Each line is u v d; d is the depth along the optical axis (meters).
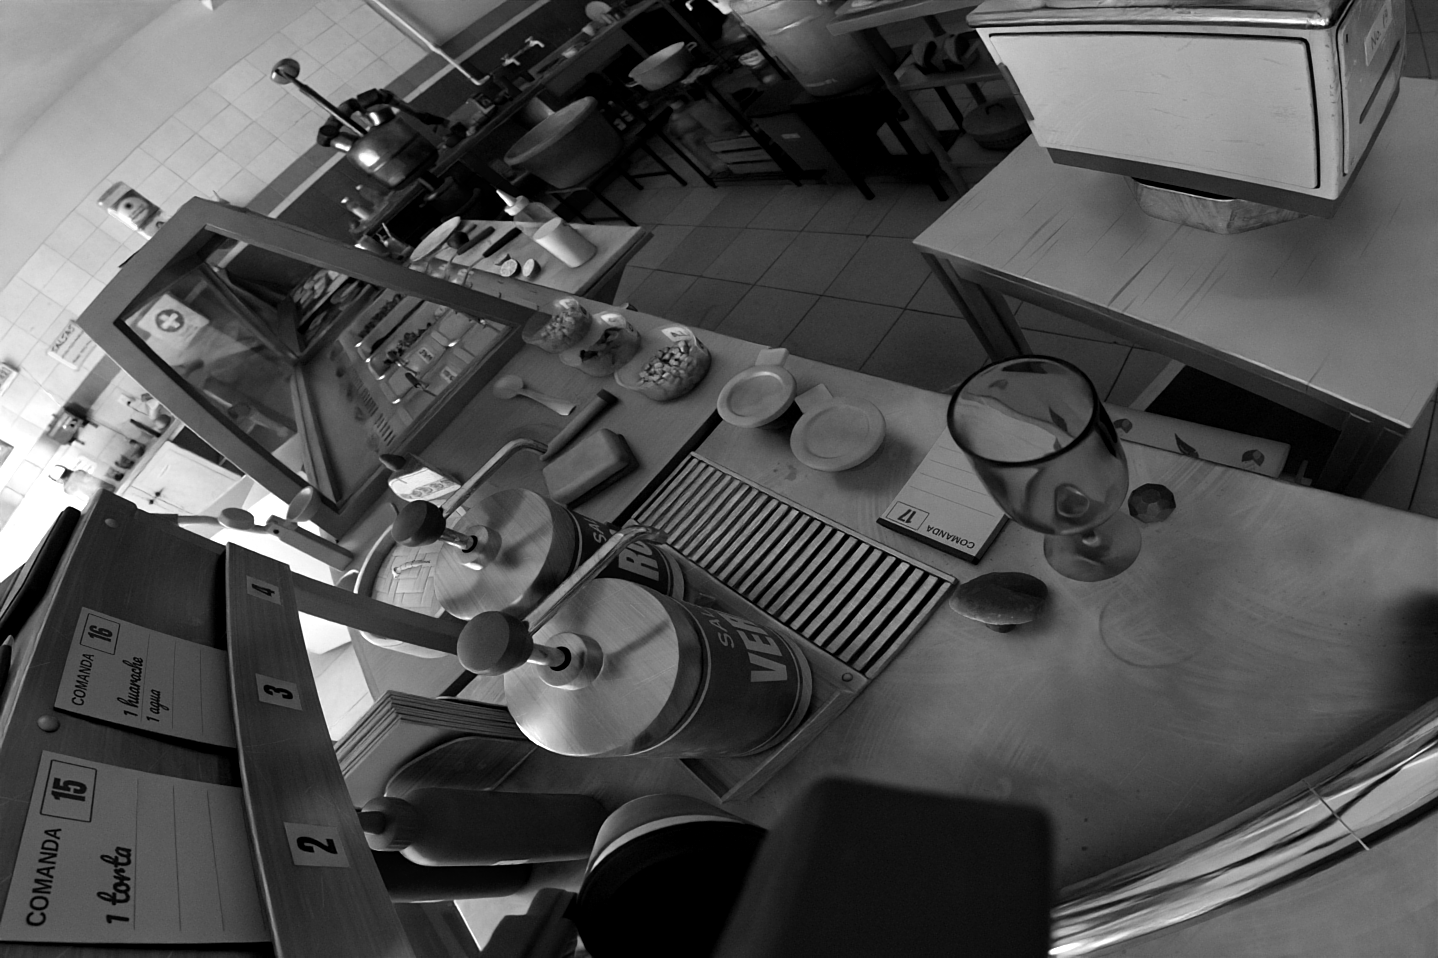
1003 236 0.536
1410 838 0.091
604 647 0.276
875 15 1.328
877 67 1.525
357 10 3.554
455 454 0.824
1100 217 0.475
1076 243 0.475
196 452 3.236
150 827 0.111
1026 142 0.606
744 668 0.284
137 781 0.127
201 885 0.099
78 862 0.084
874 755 0.272
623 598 0.298
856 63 1.704
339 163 3.741
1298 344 0.292
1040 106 0.426
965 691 0.276
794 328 1.982
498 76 3.736
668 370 0.660
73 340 3.028
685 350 0.664
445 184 3.174
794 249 2.303
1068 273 0.460
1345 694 0.150
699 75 2.262
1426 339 0.228
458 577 0.385
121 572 0.244
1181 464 0.295
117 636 0.195
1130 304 0.402
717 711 0.258
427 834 0.234
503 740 0.377
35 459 2.944
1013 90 0.430
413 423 0.911
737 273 2.412
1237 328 0.330
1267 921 0.098
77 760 0.120
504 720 0.412
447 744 0.350
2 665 0.152
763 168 2.690
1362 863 0.095
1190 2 0.249
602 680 0.260
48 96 2.584
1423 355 0.225
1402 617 0.155
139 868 0.093
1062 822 0.185
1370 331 0.259
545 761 0.378
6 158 2.623
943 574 0.336
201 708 0.186
